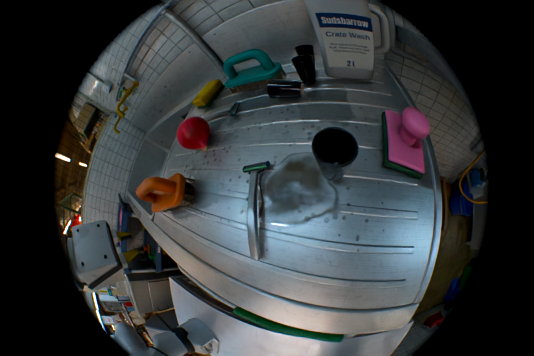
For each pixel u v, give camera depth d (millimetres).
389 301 84
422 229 92
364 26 51
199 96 308
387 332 101
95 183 390
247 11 115
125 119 562
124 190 686
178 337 168
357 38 83
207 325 288
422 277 69
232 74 241
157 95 409
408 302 65
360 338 132
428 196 96
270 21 148
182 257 220
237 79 243
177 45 189
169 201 211
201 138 235
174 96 444
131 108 466
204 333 251
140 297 462
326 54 145
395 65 151
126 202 707
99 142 370
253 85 259
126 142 641
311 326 110
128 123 606
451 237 328
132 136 684
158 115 581
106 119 406
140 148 734
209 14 101
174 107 528
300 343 186
